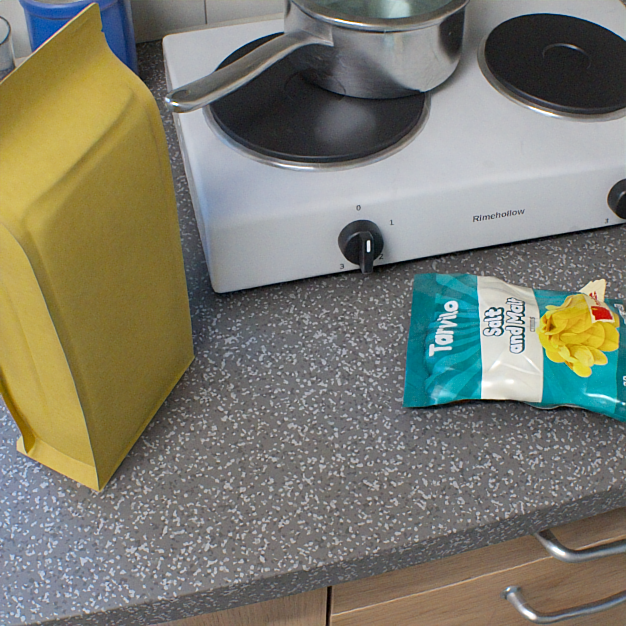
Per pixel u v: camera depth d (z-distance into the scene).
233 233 0.744
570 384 0.696
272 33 0.896
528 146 0.797
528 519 0.676
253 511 0.667
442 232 0.791
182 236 0.832
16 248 0.512
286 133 0.787
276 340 0.762
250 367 0.745
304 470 0.688
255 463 0.691
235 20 1.033
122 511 0.665
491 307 0.729
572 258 0.821
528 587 0.886
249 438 0.705
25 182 0.502
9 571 0.632
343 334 0.766
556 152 0.793
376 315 0.779
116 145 0.547
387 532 0.657
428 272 0.808
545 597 0.921
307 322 0.774
